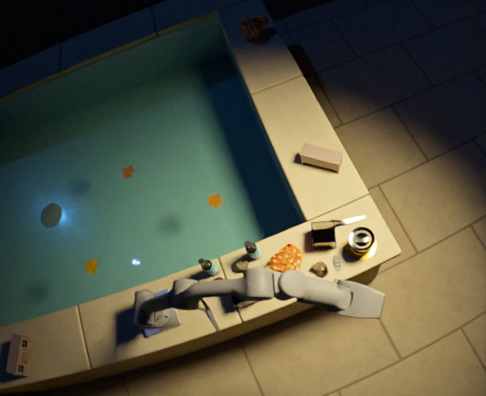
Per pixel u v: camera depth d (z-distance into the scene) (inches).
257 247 49.14
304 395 54.95
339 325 62.49
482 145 83.17
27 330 42.82
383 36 104.14
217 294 31.77
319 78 96.36
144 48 81.08
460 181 78.34
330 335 61.43
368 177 80.08
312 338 61.20
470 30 104.69
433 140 84.65
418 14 109.00
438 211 74.73
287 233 53.32
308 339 61.10
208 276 49.59
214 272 48.46
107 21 103.44
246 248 47.57
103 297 47.13
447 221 73.33
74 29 98.54
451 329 60.64
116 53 78.52
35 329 43.08
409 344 59.66
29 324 43.43
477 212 73.97
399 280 66.96
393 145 84.35
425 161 81.68
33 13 88.84
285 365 58.29
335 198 56.32
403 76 95.71
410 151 83.25
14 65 76.34
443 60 98.43
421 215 74.47
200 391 55.01
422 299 64.48
